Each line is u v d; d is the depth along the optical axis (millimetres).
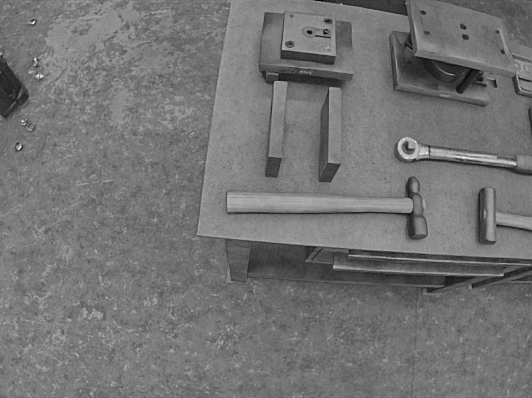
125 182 1530
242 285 1448
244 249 923
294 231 687
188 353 1369
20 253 1425
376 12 835
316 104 757
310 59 717
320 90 766
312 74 734
